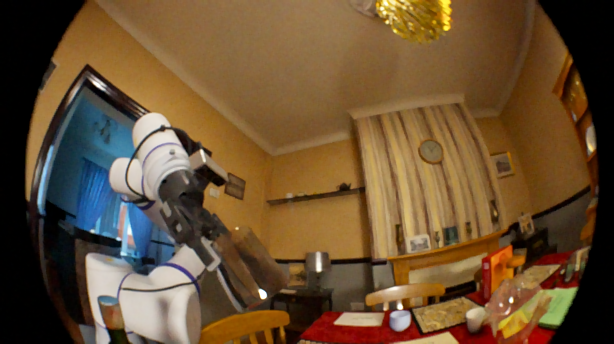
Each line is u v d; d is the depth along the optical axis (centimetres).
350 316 70.6
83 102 82.8
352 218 199.4
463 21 70.3
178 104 124.5
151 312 18.0
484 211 112.5
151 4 47.7
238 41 111.1
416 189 148.2
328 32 110.4
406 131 170.4
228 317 45.9
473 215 117.0
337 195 211.6
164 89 108.1
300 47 123.6
